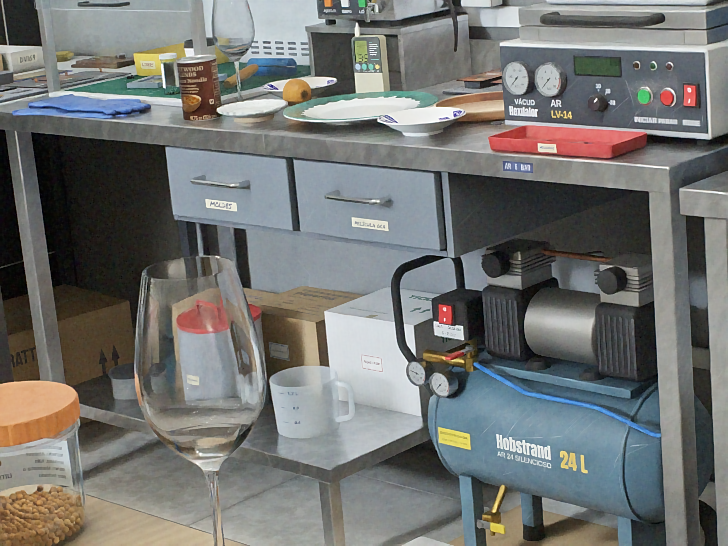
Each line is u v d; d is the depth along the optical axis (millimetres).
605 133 2807
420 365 3271
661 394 2752
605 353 3051
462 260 3811
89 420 4401
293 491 3828
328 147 3081
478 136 2969
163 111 3526
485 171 2848
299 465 3404
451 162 2893
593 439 3049
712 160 2685
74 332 4338
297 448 3470
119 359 4433
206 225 4369
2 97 3883
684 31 2724
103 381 4003
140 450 4165
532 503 3441
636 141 2734
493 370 3225
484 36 3618
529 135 2905
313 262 4135
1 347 3955
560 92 2868
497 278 3205
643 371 3023
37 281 3846
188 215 3394
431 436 3334
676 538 2800
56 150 4632
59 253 4693
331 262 4093
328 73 3676
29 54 4334
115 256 4654
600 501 3085
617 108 2804
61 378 3920
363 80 3403
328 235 3142
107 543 1290
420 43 3498
